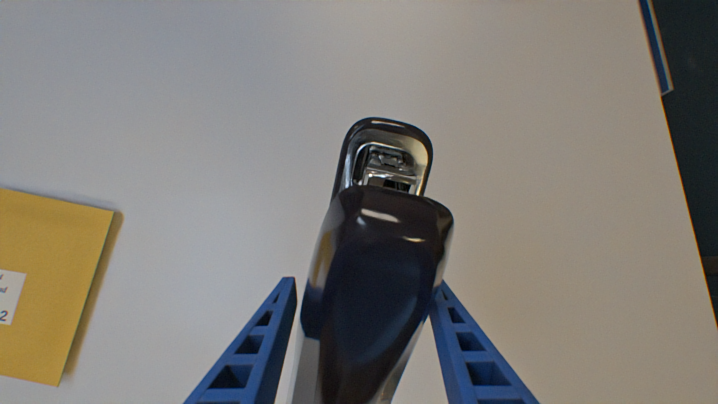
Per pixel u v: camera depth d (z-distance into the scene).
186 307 0.416
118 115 0.450
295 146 0.450
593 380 0.417
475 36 0.483
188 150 0.445
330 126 0.456
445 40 0.480
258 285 0.422
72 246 0.400
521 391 0.082
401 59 0.474
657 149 0.465
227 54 0.467
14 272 0.387
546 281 0.433
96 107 0.451
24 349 0.381
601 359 0.421
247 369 0.092
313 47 0.473
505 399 0.081
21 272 0.387
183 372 0.404
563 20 0.491
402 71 0.471
